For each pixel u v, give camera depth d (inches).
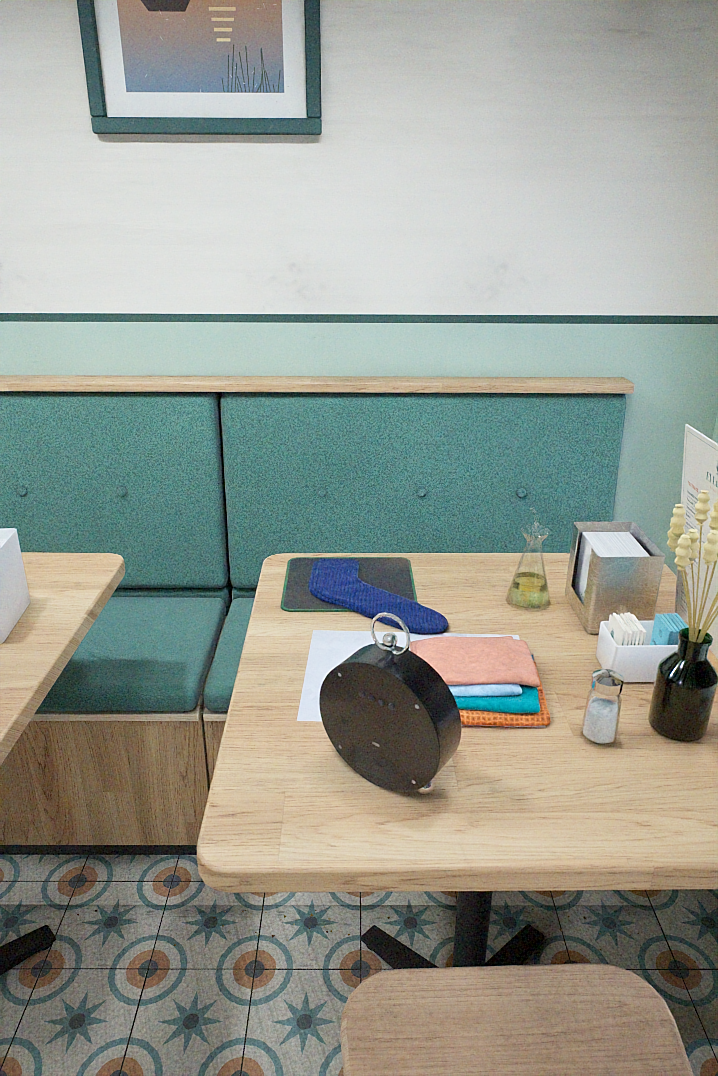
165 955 56.84
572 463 65.46
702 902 61.36
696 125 57.60
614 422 64.29
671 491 69.66
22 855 65.50
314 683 38.44
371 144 58.09
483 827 29.63
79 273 61.86
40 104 56.96
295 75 55.96
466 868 27.84
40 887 62.43
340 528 67.37
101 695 56.37
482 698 35.98
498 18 54.81
